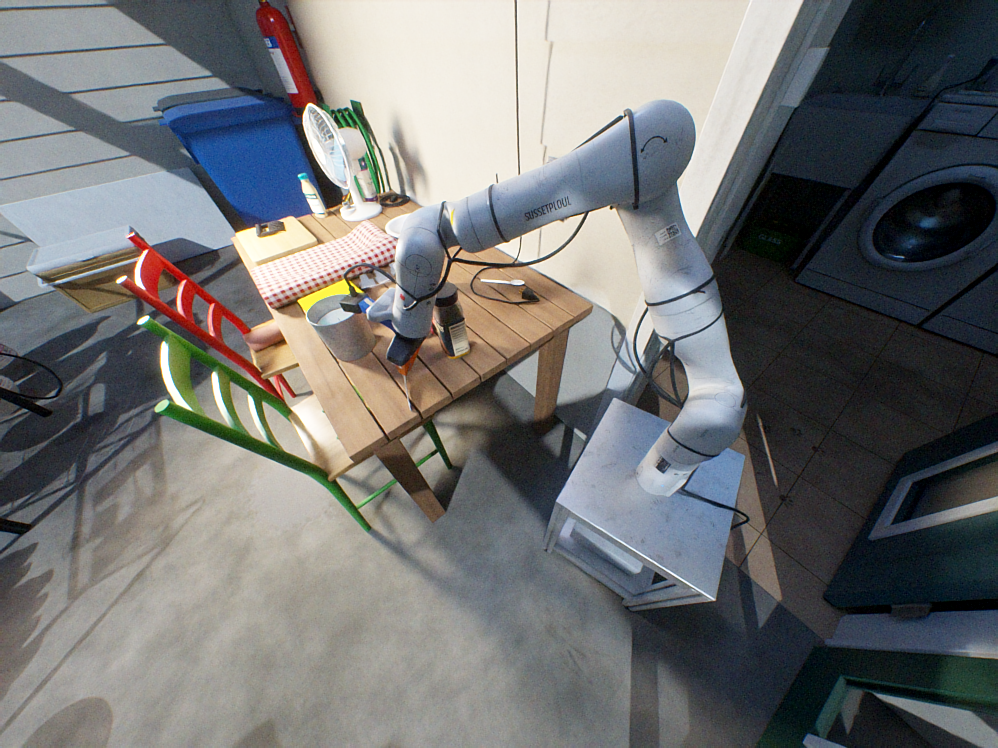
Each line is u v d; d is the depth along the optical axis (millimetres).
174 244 2719
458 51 861
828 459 1364
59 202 2264
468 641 1021
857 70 1958
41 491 1427
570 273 963
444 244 429
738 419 486
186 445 1552
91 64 2072
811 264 2070
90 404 1752
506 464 1414
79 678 1004
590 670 965
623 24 545
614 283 855
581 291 964
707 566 638
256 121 1824
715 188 553
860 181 1834
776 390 1612
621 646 997
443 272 1065
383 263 1074
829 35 467
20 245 2313
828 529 1188
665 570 640
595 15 570
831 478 1311
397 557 1189
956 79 1732
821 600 1051
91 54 2053
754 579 1096
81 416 1699
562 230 906
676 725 884
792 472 1334
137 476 1454
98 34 2026
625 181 337
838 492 1273
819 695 819
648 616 1043
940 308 1804
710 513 703
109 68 2120
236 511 1329
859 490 1275
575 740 874
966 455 1017
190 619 1092
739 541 1174
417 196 1482
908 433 1427
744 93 465
